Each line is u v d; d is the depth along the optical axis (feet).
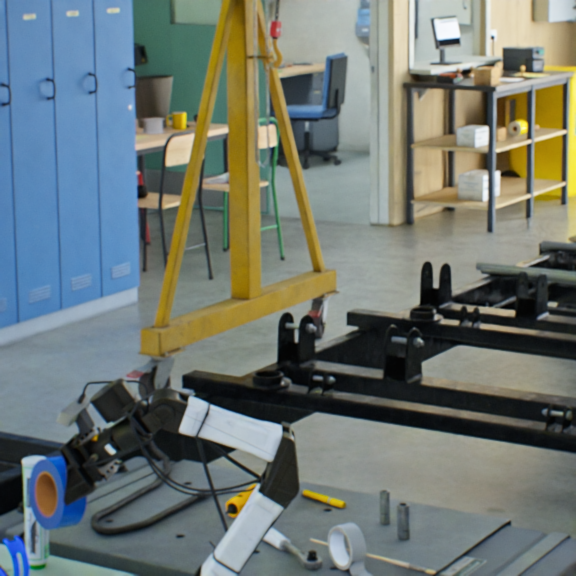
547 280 21.205
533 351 20.167
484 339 17.964
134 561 11.969
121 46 27.452
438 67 35.899
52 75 26.005
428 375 23.921
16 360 24.774
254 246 24.098
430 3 45.389
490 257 32.346
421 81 35.577
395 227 35.546
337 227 35.556
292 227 35.563
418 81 35.578
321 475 19.598
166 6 37.397
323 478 19.492
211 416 10.010
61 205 26.435
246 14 23.456
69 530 12.508
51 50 25.939
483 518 12.783
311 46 47.385
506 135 37.120
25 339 26.024
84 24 26.585
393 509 12.979
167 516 12.812
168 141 28.932
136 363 24.596
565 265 23.441
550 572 11.764
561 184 38.039
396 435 21.123
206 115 22.964
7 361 24.718
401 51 35.258
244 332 26.449
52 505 10.463
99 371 24.160
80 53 26.554
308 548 12.152
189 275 30.733
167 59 37.592
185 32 37.251
